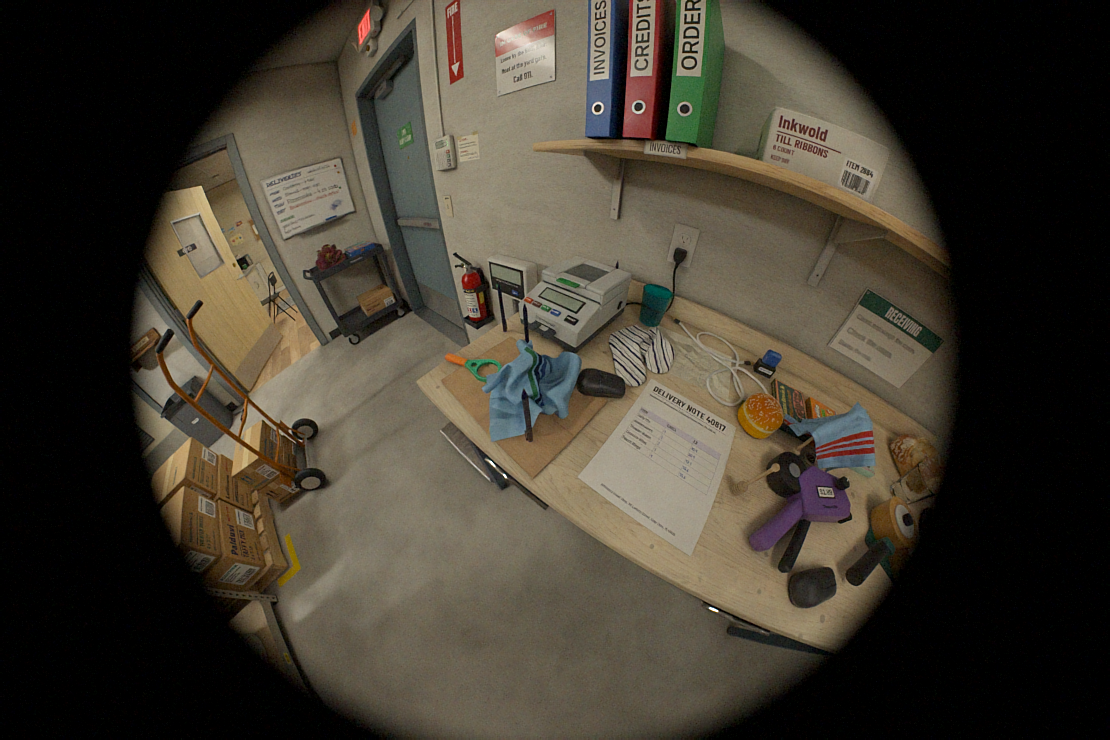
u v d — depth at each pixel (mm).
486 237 1039
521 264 853
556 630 630
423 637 558
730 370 496
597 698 397
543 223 808
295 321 2461
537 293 594
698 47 143
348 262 1611
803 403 393
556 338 561
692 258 563
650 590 727
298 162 1089
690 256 560
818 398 419
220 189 1639
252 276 2350
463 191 947
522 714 350
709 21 108
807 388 448
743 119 286
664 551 253
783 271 414
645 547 261
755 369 496
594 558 862
